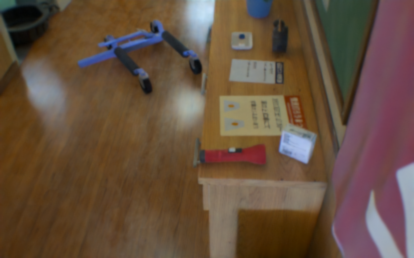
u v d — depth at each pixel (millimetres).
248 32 1844
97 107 2722
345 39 1068
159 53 3159
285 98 1534
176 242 1986
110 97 2793
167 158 2380
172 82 2893
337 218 863
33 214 2123
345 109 1016
